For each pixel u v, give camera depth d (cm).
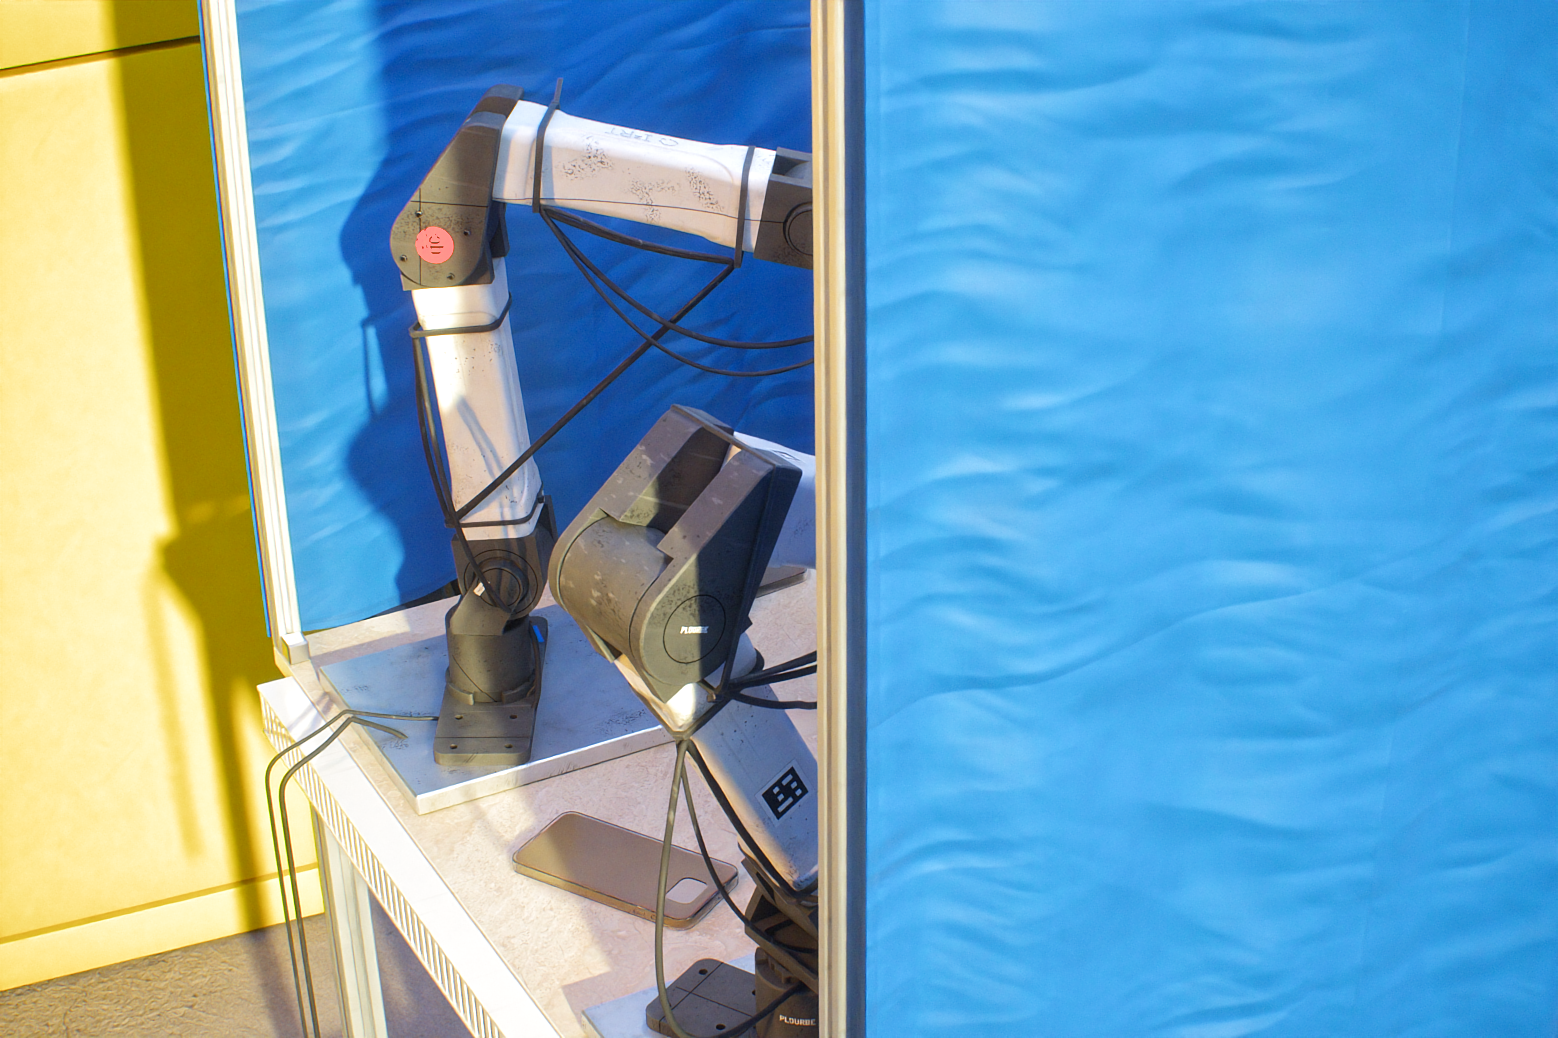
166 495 282.1
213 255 272.9
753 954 155.6
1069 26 93.4
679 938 160.0
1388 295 107.8
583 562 125.1
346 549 195.2
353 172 183.3
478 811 173.6
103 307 269.7
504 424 171.6
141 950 305.1
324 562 194.7
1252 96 100.4
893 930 109.5
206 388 279.0
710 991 150.6
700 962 153.3
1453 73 104.4
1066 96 94.7
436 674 187.3
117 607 285.1
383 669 188.0
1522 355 115.5
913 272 95.7
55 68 256.6
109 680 288.4
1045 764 108.3
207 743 297.4
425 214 162.5
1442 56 103.7
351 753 180.9
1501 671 124.3
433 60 184.3
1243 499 109.5
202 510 284.8
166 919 304.9
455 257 163.7
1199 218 101.6
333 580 195.7
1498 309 113.1
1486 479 117.7
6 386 268.5
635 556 123.3
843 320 96.8
